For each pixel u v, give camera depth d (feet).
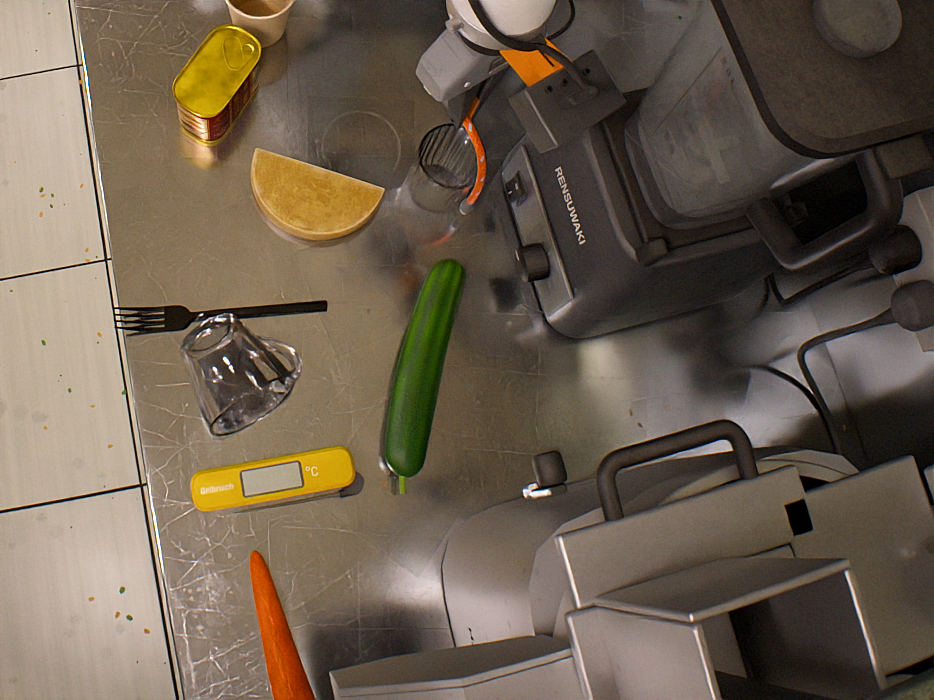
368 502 3.012
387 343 3.237
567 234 2.969
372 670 2.087
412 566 2.926
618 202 2.822
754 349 3.215
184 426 3.116
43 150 6.494
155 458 3.071
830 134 1.921
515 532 2.293
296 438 3.100
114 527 5.466
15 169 6.433
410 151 3.540
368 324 3.265
